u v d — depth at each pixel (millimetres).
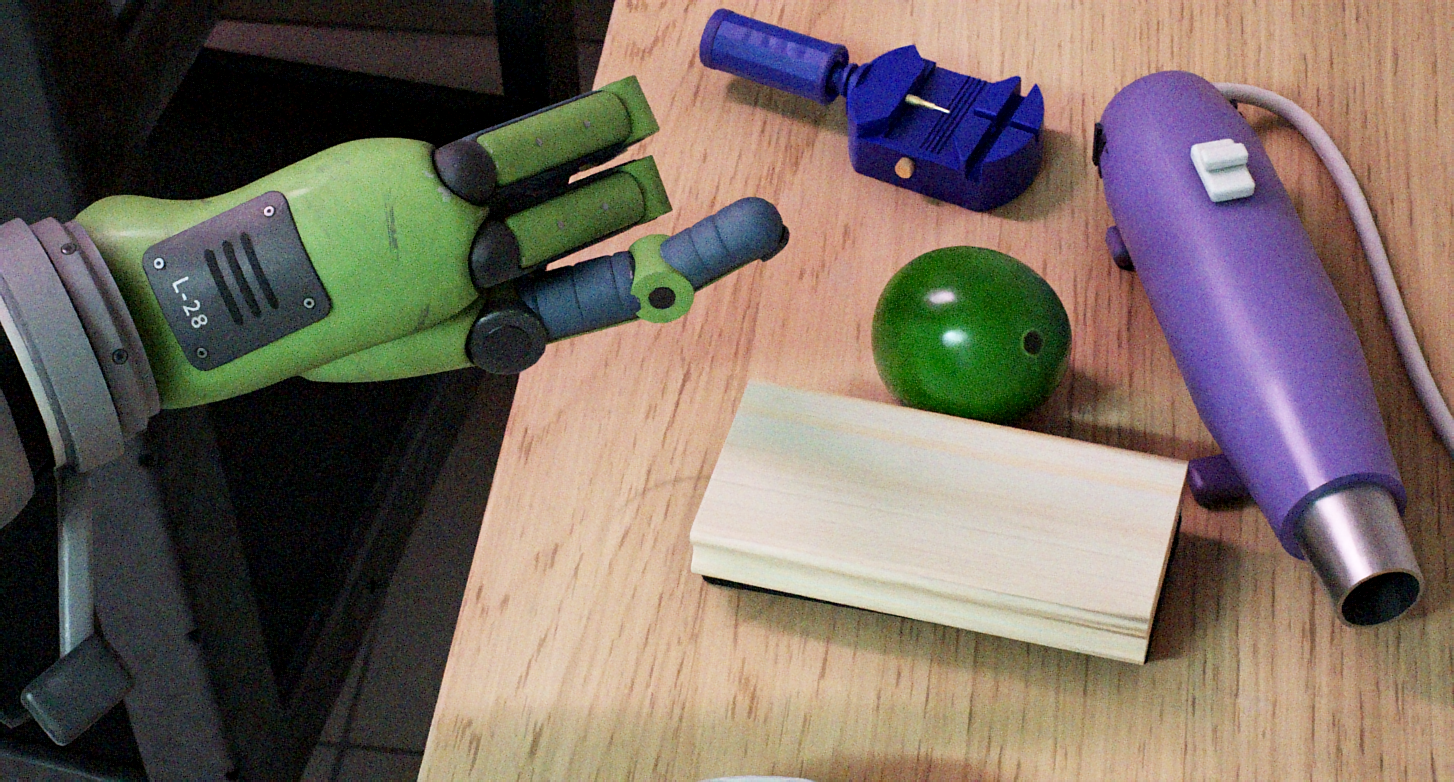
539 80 1897
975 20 1028
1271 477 831
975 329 852
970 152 951
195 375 748
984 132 957
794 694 833
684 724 827
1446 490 872
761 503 842
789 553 830
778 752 819
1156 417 897
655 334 932
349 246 736
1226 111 916
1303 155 973
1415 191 959
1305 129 974
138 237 744
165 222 745
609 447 900
